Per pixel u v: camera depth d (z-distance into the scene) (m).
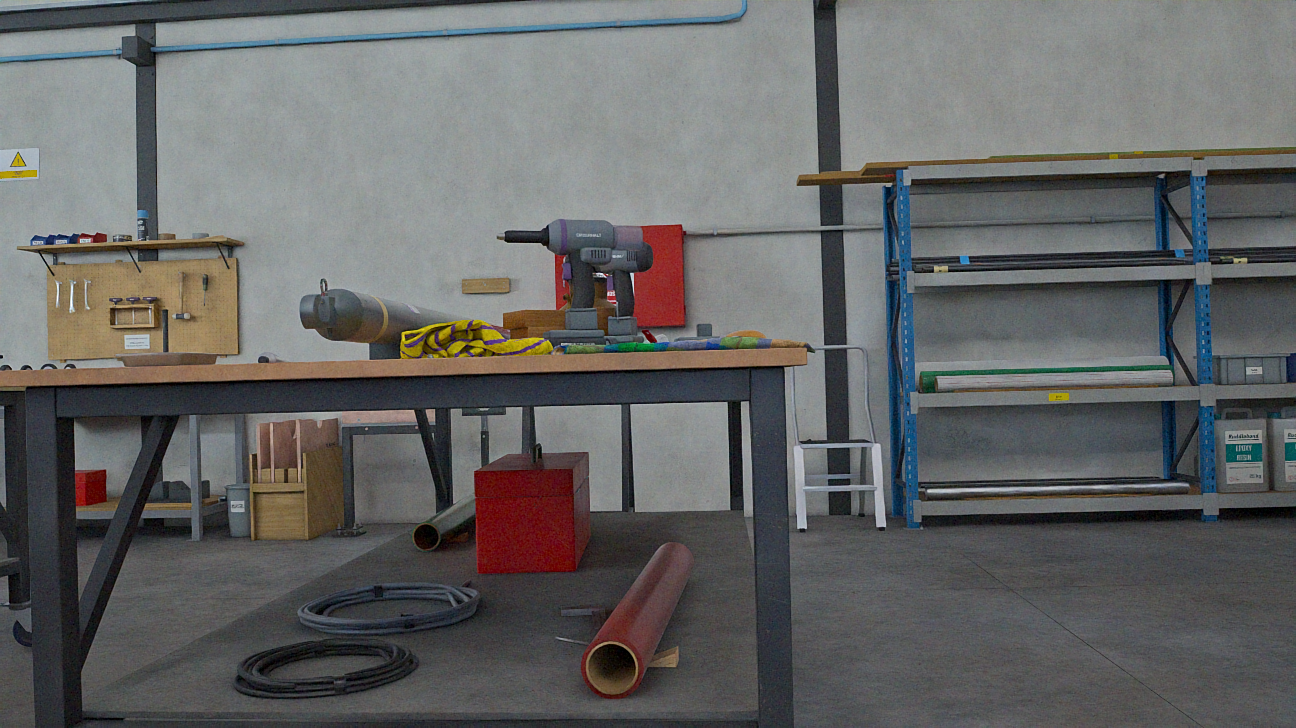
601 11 6.395
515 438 6.400
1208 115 6.159
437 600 2.351
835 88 6.293
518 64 6.424
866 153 6.285
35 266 6.608
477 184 6.432
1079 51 6.211
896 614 3.672
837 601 3.911
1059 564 4.497
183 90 6.558
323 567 4.928
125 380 1.501
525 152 6.415
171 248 6.551
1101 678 2.836
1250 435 5.591
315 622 2.059
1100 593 3.898
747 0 6.340
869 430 6.266
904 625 3.510
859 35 6.295
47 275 6.573
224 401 1.523
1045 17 6.226
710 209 6.340
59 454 1.547
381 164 6.471
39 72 6.621
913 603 3.837
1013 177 5.970
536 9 6.421
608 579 2.548
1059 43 6.219
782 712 1.466
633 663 1.743
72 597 1.566
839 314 6.276
